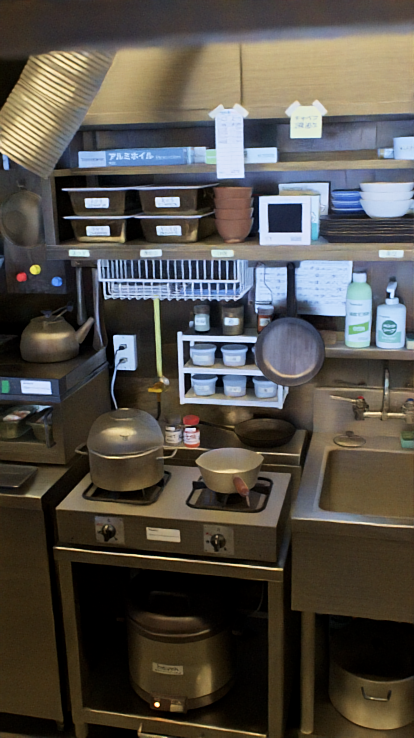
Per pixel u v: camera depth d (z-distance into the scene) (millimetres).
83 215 2096
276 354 2126
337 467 2307
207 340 2286
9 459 2231
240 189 1965
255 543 1911
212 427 2499
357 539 1844
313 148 2221
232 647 2223
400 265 2257
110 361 2556
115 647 2464
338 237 1948
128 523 1978
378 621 2311
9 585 2130
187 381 2515
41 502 2017
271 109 1868
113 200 2051
